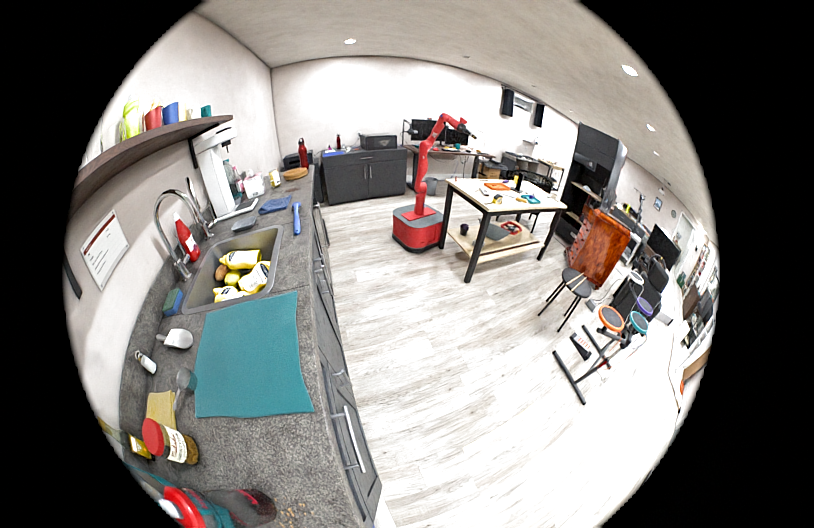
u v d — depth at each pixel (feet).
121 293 0.654
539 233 8.105
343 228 7.980
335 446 0.864
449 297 5.431
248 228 2.423
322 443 0.819
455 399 3.480
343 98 7.632
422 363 4.105
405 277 5.990
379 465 2.555
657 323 3.402
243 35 1.564
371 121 8.903
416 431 3.051
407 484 2.259
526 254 6.871
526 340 4.320
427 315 5.021
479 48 4.037
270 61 4.316
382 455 2.706
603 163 4.288
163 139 0.803
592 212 4.596
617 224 3.758
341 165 8.286
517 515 1.249
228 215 2.762
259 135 5.306
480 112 9.669
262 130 5.579
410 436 2.981
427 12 2.126
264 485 0.541
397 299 5.400
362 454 1.947
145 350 0.837
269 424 0.849
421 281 5.872
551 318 4.720
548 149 12.544
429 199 10.062
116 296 0.572
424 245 6.704
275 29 2.004
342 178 8.716
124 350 0.537
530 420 2.870
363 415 3.288
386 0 1.612
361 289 5.652
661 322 3.313
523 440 2.582
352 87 7.333
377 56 6.347
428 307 5.201
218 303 1.478
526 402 3.191
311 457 0.747
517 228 6.867
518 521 1.104
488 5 1.151
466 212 9.124
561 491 1.269
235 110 3.156
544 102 9.219
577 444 2.029
